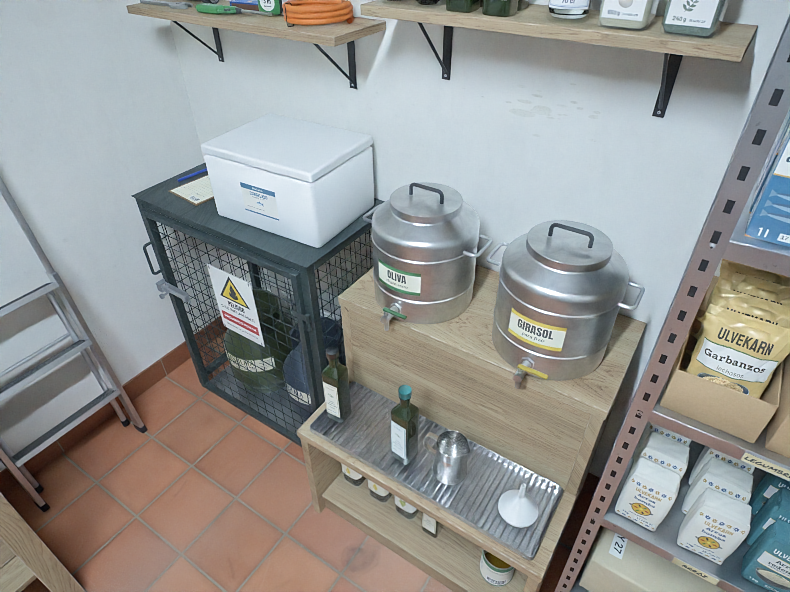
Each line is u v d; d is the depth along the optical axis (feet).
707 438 3.132
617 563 4.547
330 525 5.890
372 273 5.209
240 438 6.829
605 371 4.137
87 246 6.070
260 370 7.005
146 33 5.811
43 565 4.794
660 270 4.283
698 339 3.473
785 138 2.423
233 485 6.295
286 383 6.605
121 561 5.599
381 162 5.328
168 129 6.431
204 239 5.291
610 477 3.754
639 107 3.737
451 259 4.207
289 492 6.215
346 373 4.812
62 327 6.147
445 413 4.972
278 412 7.138
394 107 4.893
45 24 4.983
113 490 6.259
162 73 6.124
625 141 3.910
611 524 4.030
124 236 6.421
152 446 6.745
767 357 2.831
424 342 4.594
